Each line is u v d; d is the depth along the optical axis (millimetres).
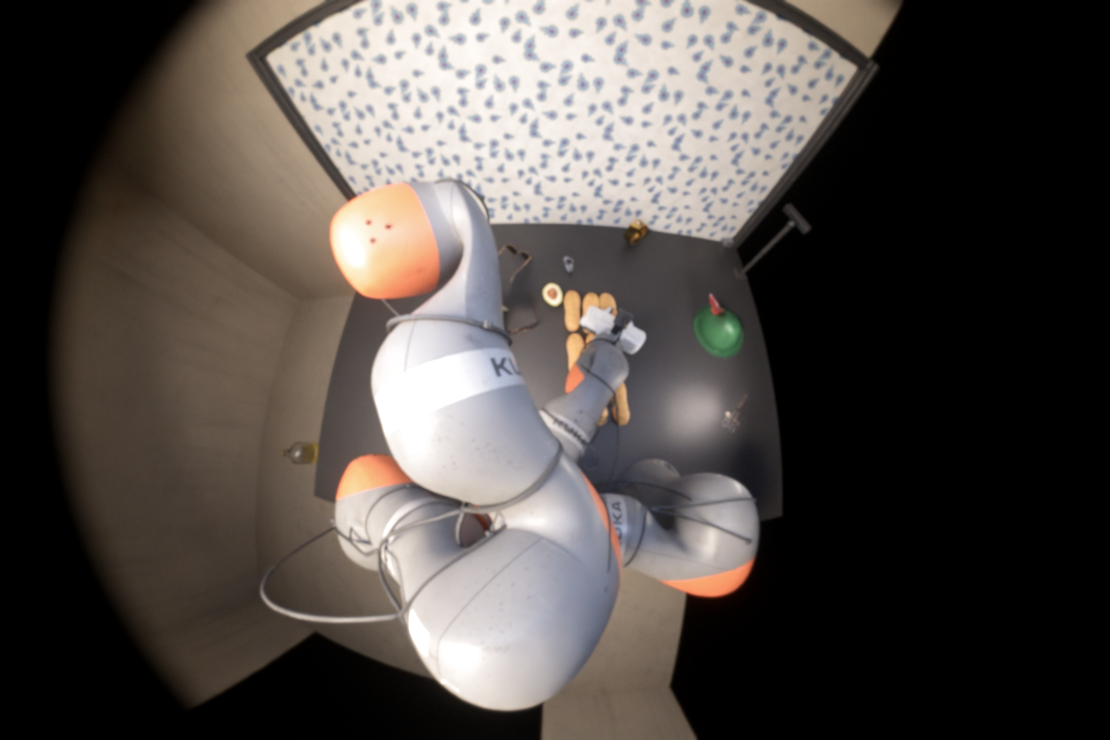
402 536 228
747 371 856
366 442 775
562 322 913
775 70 326
